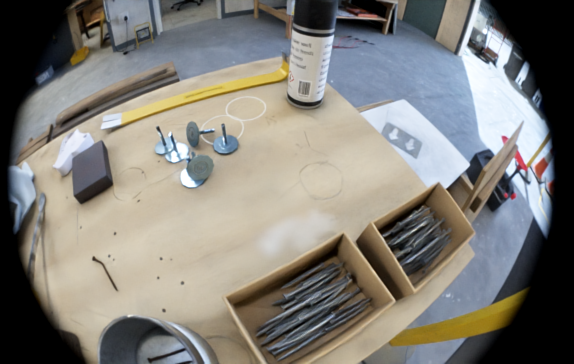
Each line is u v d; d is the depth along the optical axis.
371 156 0.362
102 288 0.218
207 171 0.316
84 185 0.274
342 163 0.351
